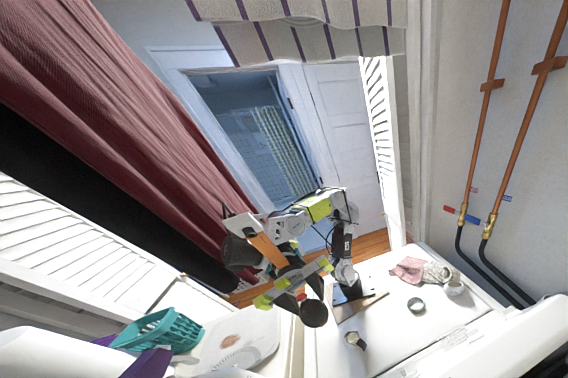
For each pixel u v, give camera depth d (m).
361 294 0.605
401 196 0.764
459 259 0.780
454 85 0.481
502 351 0.269
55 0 0.204
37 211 0.515
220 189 0.377
